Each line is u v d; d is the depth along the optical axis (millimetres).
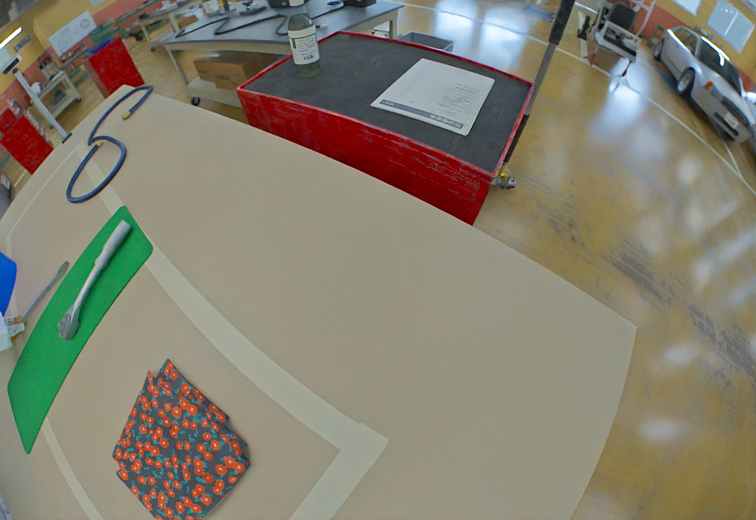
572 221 1434
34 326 308
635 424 894
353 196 426
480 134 503
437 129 507
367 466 260
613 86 2446
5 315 308
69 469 199
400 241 389
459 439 273
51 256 387
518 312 340
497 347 321
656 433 846
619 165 1699
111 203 445
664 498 651
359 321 339
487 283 360
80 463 211
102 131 606
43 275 364
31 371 261
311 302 350
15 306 322
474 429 277
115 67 1848
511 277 363
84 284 330
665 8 3908
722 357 953
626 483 757
